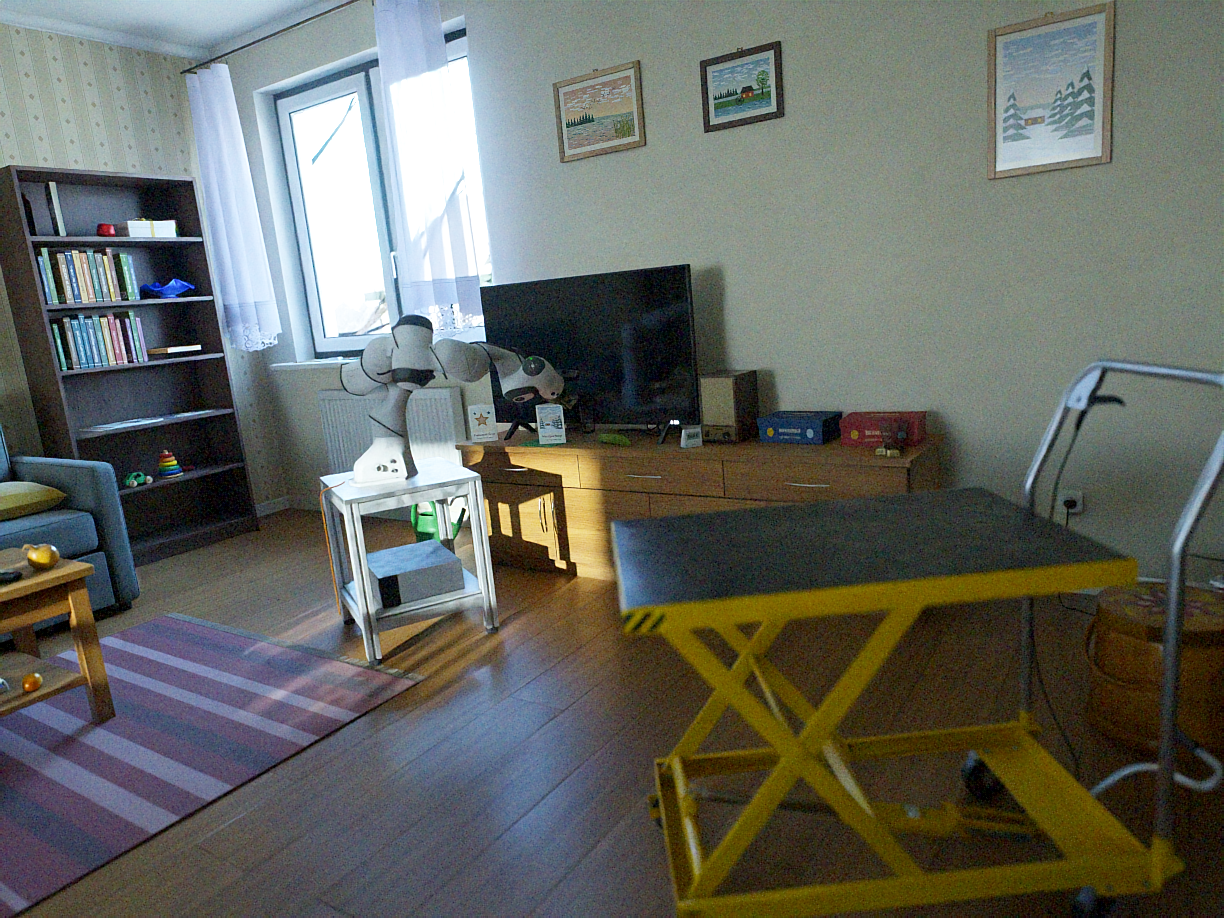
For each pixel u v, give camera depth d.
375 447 2.659
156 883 1.634
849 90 2.682
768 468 2.624
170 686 2.531
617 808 1.738
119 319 3.913
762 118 2.842
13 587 2.133
